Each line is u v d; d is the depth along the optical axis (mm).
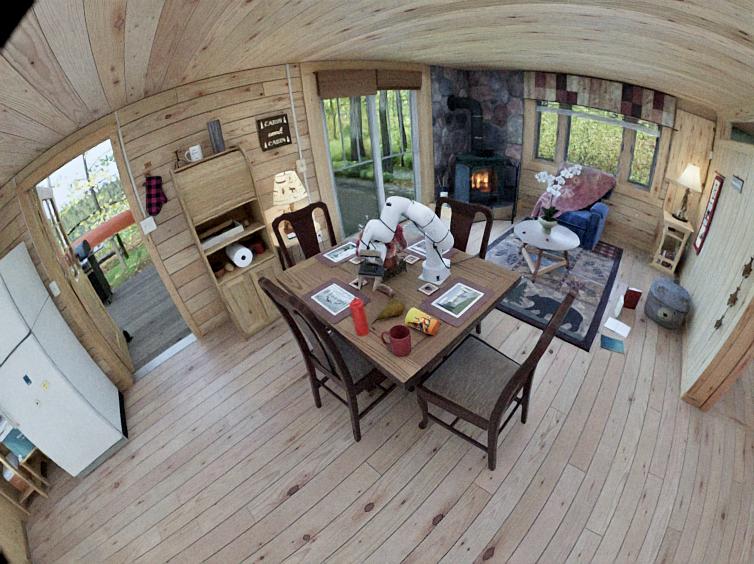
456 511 1218
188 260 2006
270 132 2090
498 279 1478
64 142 746
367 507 1253
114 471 1128
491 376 1348
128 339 2298
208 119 1645
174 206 1740
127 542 754
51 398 761
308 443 1553
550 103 3213
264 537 1066
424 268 1459
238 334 2344
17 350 519
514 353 2043
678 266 2844
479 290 1402
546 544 1006
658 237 2905
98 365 1485
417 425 1645
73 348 1131
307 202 2738
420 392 1360
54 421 767
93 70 380
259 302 2234
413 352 1117
